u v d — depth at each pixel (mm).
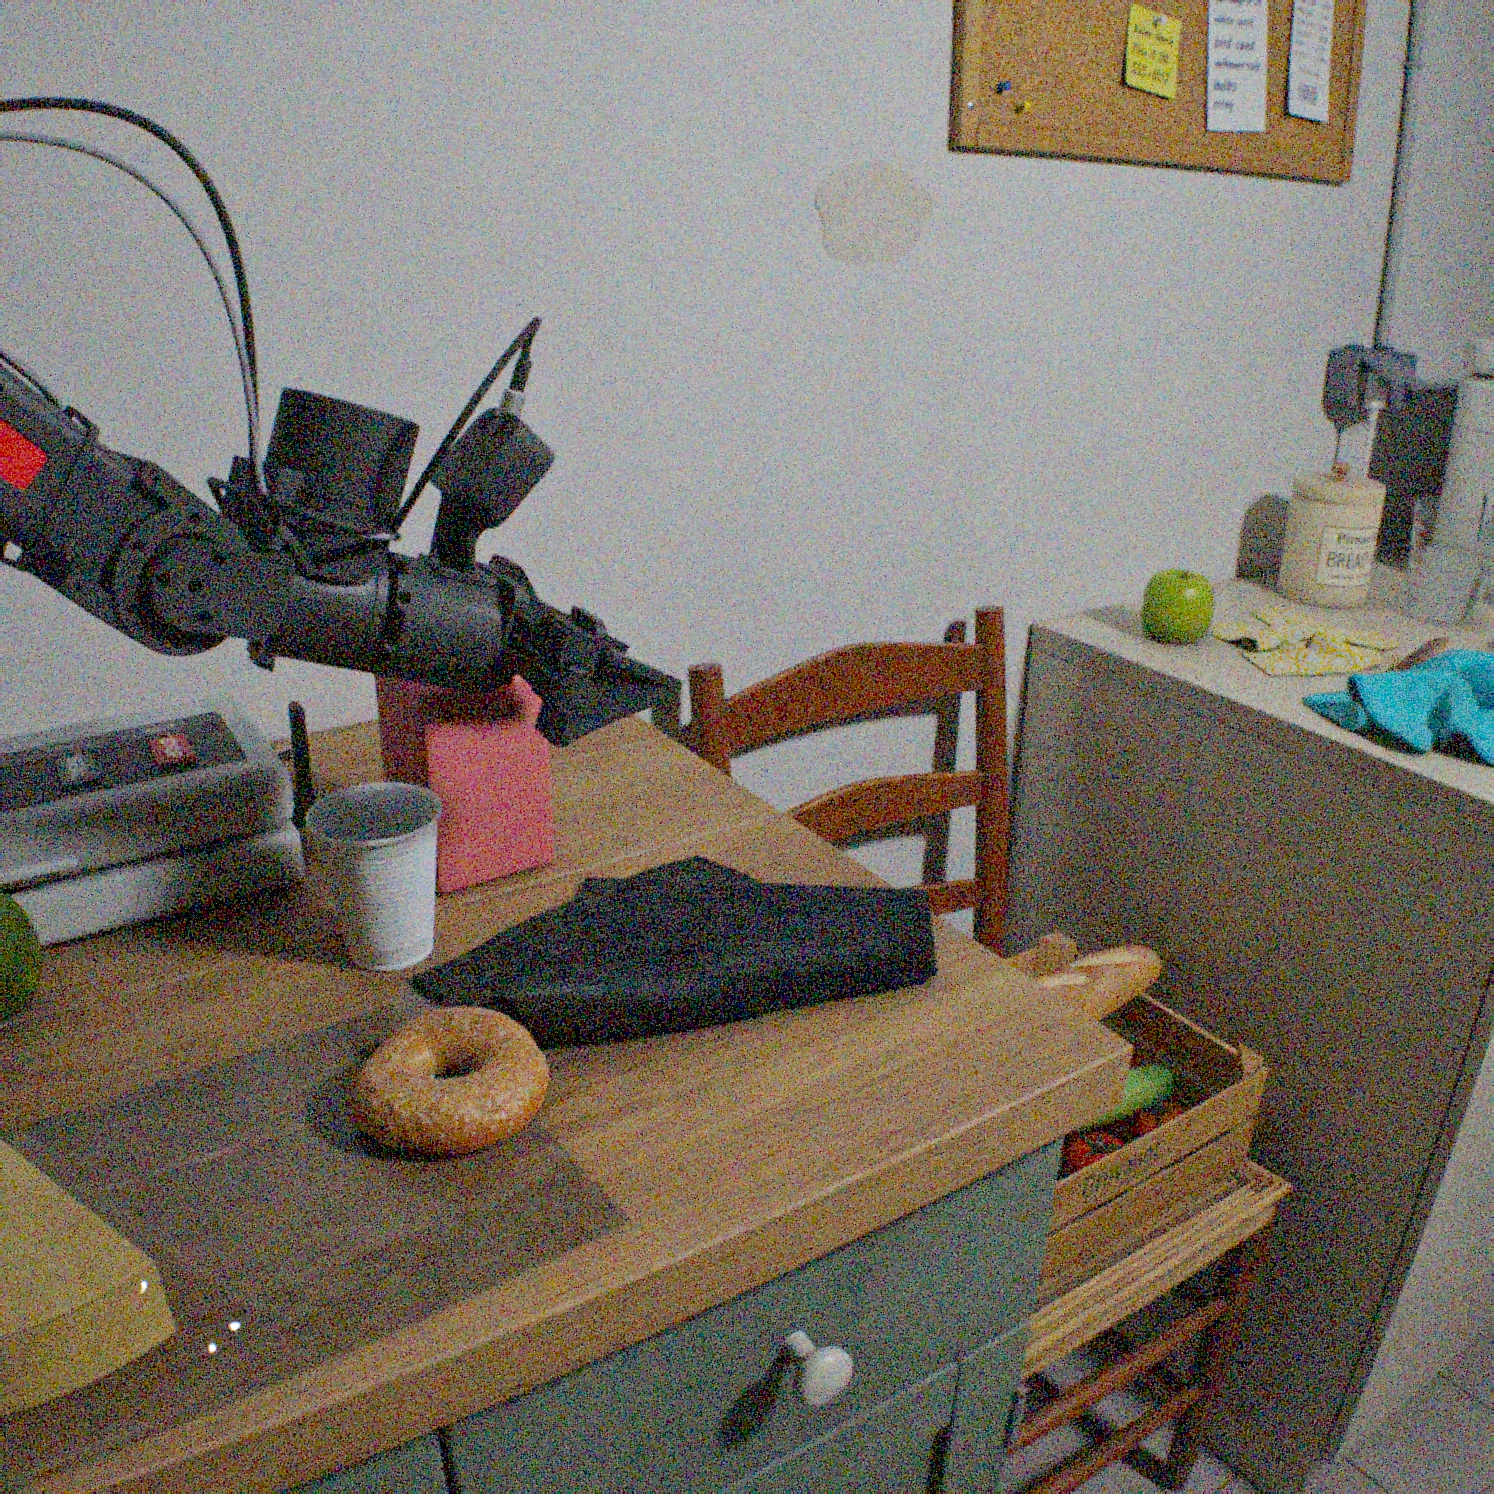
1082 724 1335
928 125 1093
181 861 704
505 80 890
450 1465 498
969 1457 728
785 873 776
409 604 566
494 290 942
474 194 909
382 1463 474
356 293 889
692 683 1108
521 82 897
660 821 840
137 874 692
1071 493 1340
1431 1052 1045
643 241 991
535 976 656
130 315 813
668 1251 493
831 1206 530
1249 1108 1120
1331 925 1114
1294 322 1449
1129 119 1199
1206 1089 1282
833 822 1240
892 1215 556
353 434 528
